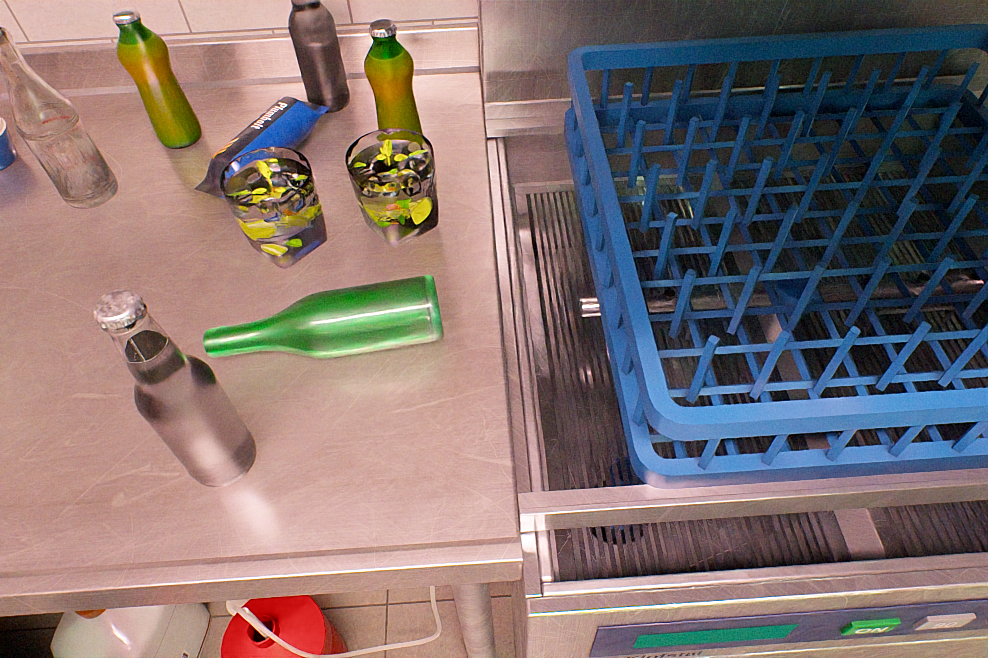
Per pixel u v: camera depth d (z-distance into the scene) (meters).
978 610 0.549
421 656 1.285
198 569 0.505
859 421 0.473
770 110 0.767
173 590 0.507
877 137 0.795
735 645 0.592
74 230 0.751
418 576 0.515
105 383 0.621
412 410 0.594
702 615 0.519
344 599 1.355
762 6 0.812
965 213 0.617
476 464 0.559
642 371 0.494
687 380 0.758
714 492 0.539
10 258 0.726
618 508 0.511
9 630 1.335
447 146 0.828
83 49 0.880
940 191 0.942
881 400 0.471
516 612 0.867
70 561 0.517
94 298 0.687
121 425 0.592
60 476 0.563
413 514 0.534
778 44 0.773
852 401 0.471
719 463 0.528
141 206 0.774
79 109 0.900
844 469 0.532
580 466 0.695
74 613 1.112
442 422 0.585
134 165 0.821
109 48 0.881
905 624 0.570
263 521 0.533
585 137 0.677
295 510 0.538
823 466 0.526
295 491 0.549
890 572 0.516
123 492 0.552
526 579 0.515
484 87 0.874
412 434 0.579
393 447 0.571
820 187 0.740
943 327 0.794
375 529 0.527
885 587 0.504
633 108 0.827
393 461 0.563
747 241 0.698
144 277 0.703
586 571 0.629
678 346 0.787
